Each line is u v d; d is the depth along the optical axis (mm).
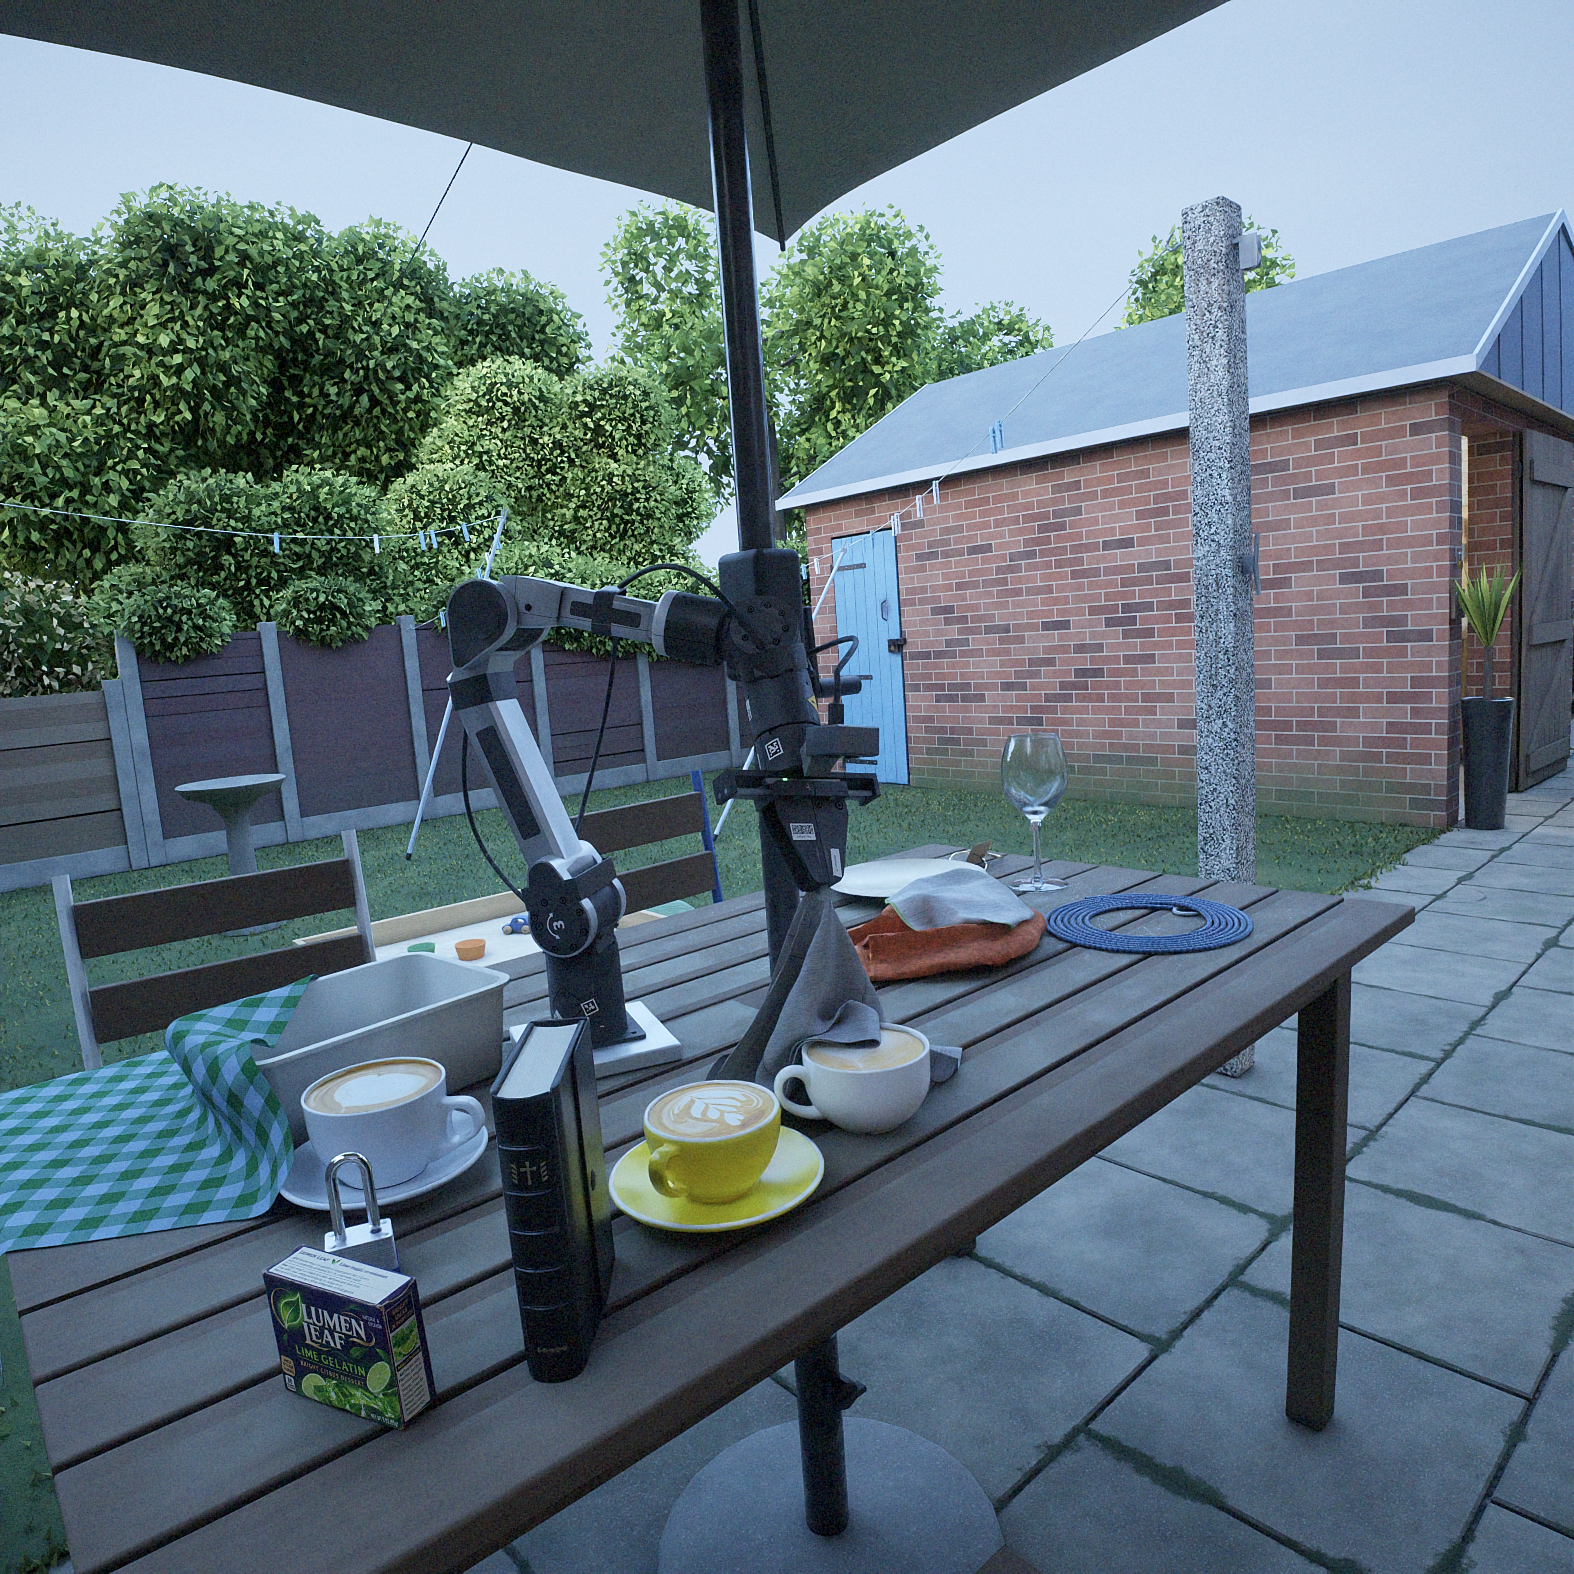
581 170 1776
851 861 5141
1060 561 6278
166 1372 552
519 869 5507
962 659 6956
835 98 1724
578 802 7765
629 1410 510
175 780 6380
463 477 8579
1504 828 4781
